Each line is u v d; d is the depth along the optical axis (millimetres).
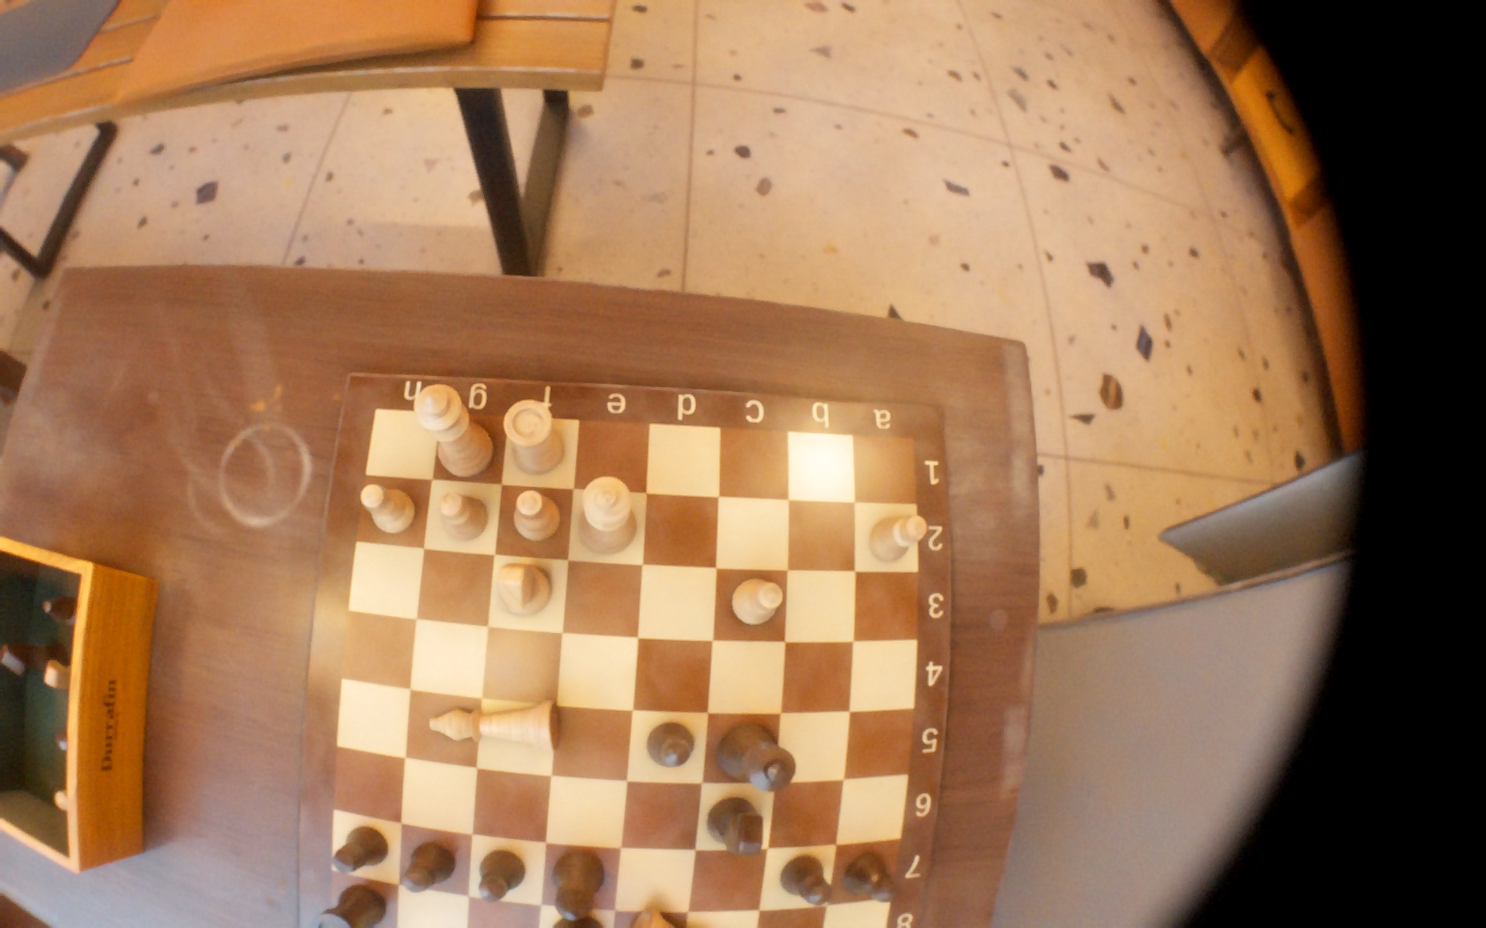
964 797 338
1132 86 1117
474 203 1028
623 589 377
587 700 358
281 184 1067
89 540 413
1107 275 953
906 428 397
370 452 407
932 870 324
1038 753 570
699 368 432
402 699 362
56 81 633
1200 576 780
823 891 280
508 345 443
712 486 392
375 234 1020
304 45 529
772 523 384
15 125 604
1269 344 898
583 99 1088
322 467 423
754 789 337
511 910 320
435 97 1108
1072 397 888
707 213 1004
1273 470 819
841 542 378
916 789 329
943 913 312
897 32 1141
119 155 1137
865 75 1097
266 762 365
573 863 320
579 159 1046
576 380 433
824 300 952
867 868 306
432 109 1099
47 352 465
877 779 333
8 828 276
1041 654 666
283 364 447
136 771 353
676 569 379
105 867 336
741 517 386
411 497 398
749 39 1130
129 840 329
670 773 343
